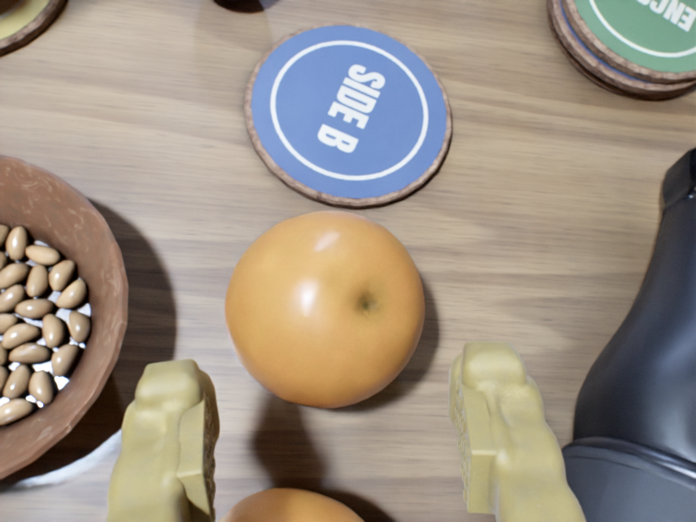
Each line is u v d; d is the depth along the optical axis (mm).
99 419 218
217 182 253
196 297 237
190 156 254
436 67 288
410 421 236
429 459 233
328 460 227
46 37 260
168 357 229
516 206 272
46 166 243
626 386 198
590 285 266
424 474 231
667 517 166
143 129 255
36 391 206
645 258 275
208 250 244
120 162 249
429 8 298
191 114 260
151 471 124
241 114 264
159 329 231
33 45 258
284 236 191
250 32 277
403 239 259
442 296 254
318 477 224
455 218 266
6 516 204
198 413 140
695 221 237
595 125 293
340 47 275
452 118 281
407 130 268
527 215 272
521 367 144
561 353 255
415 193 266
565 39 293
